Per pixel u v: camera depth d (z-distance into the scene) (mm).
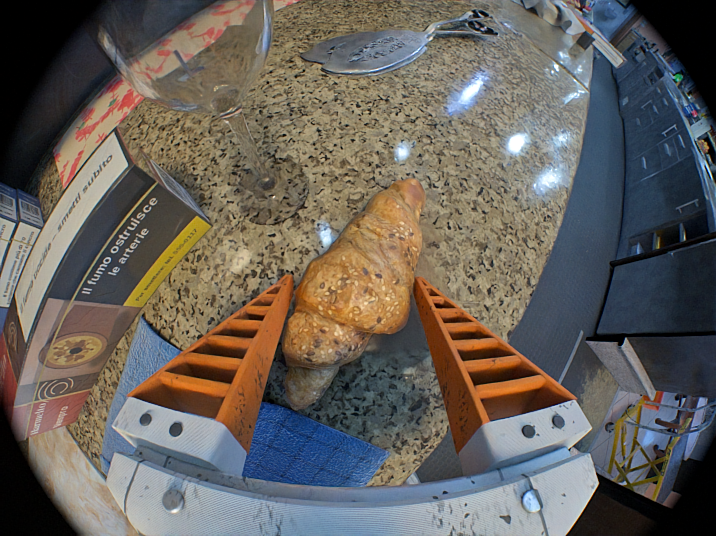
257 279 161
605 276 1139
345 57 196
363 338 131
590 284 1114
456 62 218
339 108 189
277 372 153
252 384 77
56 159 154
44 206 145
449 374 84
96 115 169
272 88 188
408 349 163
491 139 199
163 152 169
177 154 170
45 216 144
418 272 172
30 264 60
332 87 193
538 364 1011
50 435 102
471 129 199
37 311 58
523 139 205
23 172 125
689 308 481
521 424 54
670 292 622
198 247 161
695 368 436
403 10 236
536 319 1044
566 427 50
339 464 144
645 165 1047
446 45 224
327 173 178
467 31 215
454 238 178
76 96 152
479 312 171
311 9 221
